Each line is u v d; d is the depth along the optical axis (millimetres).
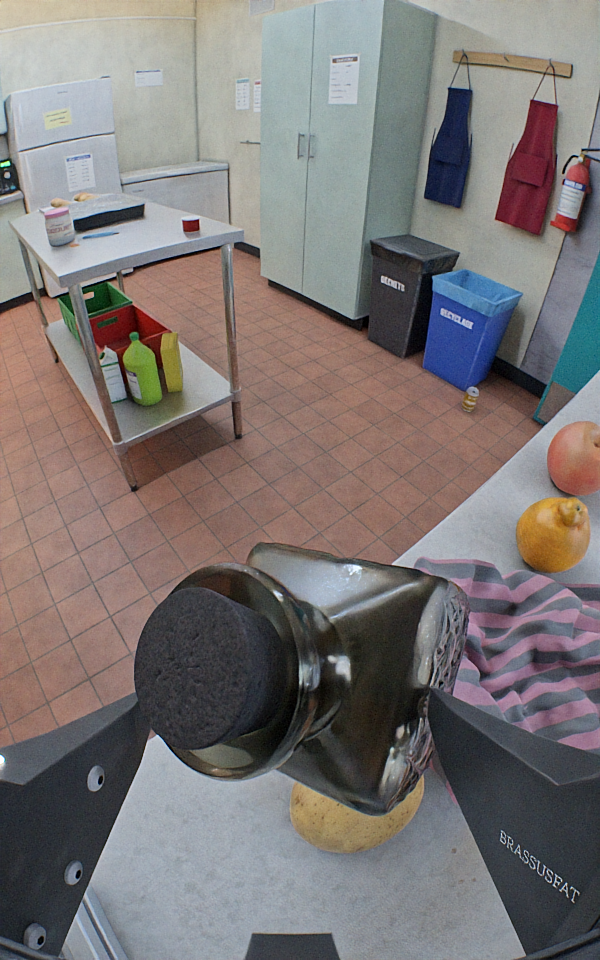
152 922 158
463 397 2176
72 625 1195
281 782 235
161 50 2681
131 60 2600
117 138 3036
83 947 118
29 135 2101
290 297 3009
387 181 2026
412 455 1830
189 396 1657
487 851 66
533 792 58
